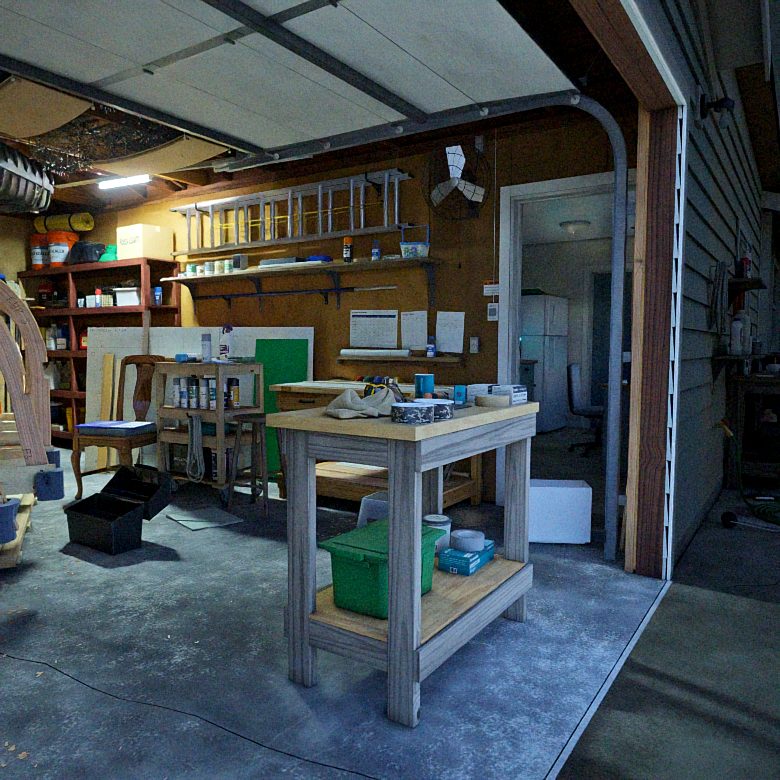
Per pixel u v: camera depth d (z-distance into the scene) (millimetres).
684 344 3111
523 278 8657
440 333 4471
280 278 5271
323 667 2126
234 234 5368
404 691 1796
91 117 4129
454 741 1730
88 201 6499
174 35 2569
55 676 2057
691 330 3326
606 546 3158
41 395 3384
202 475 4239
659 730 1781
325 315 5031
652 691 1983
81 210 6908
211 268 5440
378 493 3679
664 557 2929
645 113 2863
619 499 3115
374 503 3512
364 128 3670
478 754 1675
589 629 2418
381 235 4697
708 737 1748
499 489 4278
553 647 2273
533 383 7634
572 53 3668
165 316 6114
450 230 4382
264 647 2265
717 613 2564
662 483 2914
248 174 5503
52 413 6821
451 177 4056
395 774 1595
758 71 4366
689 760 1650
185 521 3834
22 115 3356
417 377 2618
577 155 3878
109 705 1894
